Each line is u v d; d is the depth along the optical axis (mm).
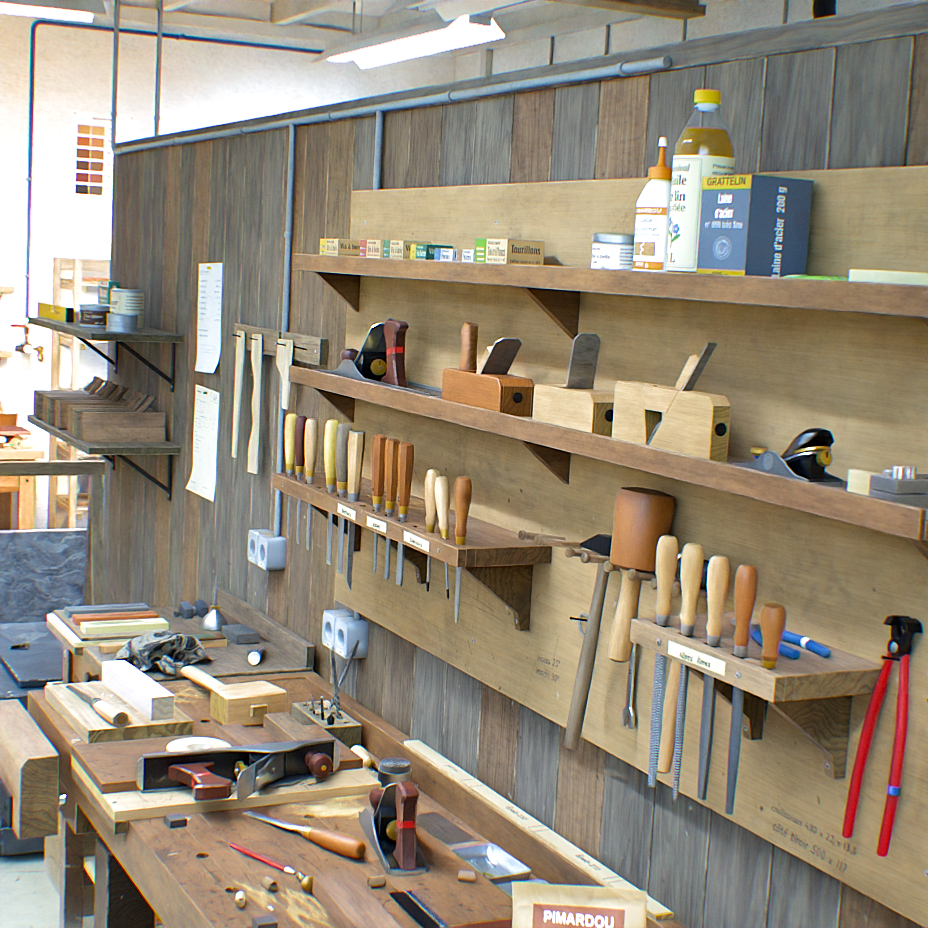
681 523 2260
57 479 7726
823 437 1882
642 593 2352
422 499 3018
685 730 2256
